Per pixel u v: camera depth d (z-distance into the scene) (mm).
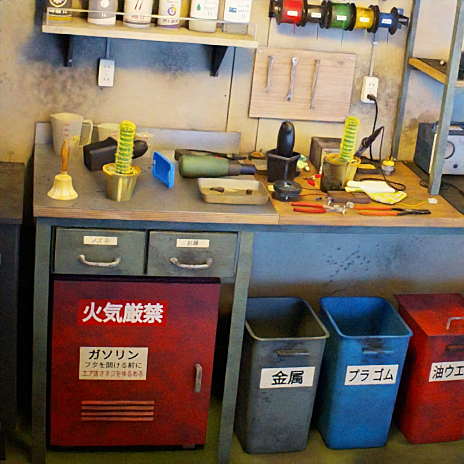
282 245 3372
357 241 3453
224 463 2854
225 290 3347
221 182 2830
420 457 3026
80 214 2515
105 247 2565
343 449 3024
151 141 3037
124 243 2578
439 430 3112
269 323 3135
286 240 3372
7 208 2543
